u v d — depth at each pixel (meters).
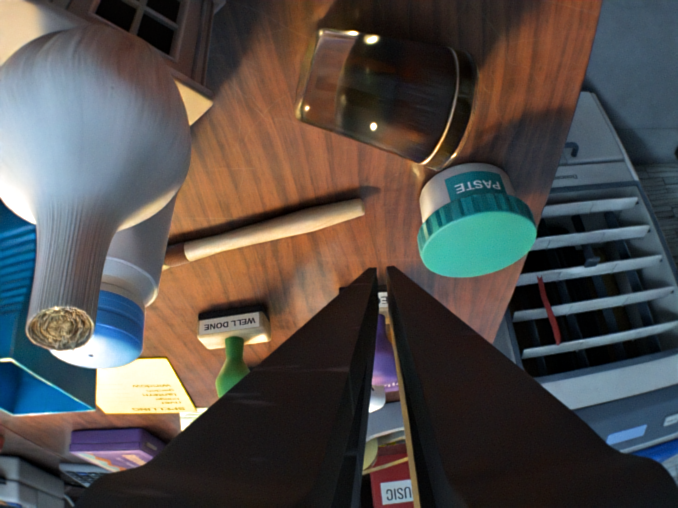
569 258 1.046
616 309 1.099
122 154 0.094
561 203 1.028
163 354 0.463
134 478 0.050
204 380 0.521
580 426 0.059
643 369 0.803
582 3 0.205
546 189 0.316
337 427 0.068
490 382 0.069
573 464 0.052
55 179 0.089
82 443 0.668
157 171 0.104
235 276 0.367
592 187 0.989
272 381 0.073
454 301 0.426
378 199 0.312
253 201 0.304
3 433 0.671
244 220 0.317
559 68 0.238
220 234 0.321
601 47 1.114
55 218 0.088
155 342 0.442
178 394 0.542
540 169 0.300
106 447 0.632
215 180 0.286
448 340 0.079
